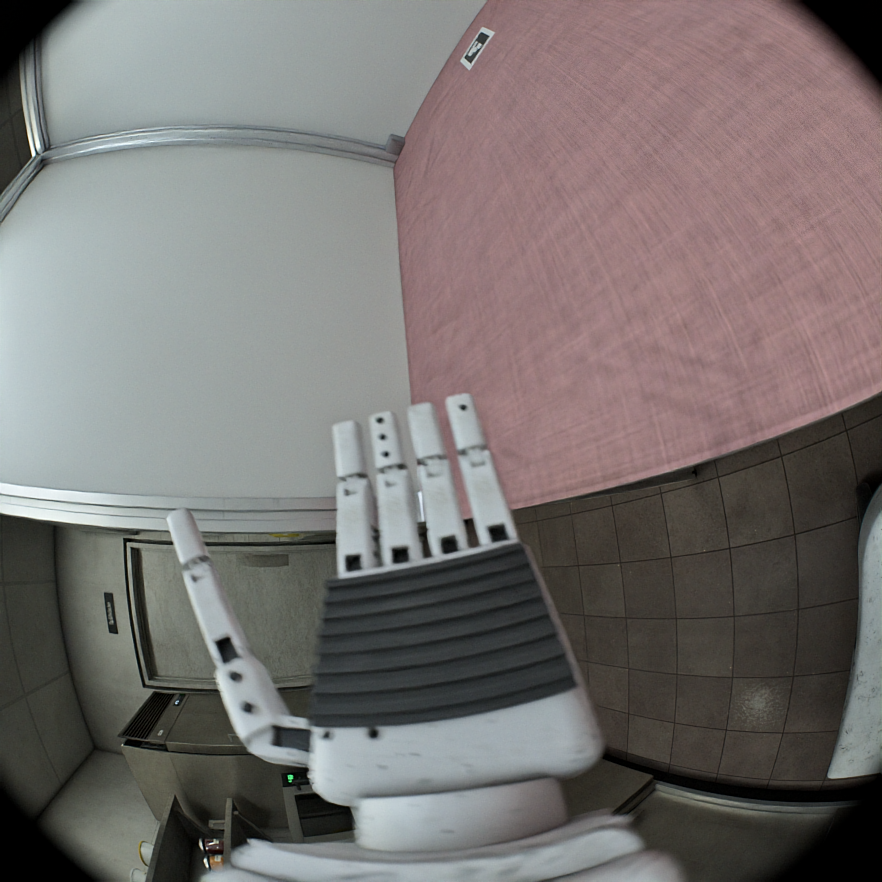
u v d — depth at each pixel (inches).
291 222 20.94
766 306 4.52
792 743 11.59
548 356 10.64
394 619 3.87
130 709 44.02
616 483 8.23
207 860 13.39
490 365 13.56
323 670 3.31
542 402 10.90
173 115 15.84
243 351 17.14
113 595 54.10
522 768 2.13
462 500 15.23
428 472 6.44
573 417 9.69
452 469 16.12
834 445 17.21
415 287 20.89
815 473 19.02
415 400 20.26
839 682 10.30
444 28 14.48
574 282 9.49
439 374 17.56
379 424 6.86
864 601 7.11
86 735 31.01
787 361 4.24
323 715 2.79
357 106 21.43
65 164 12.02
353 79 18.58
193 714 44.25
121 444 12.77
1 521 28.64
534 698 2.70
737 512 26.81
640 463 7.60
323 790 2.12
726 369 5.54
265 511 14.29
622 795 21.70
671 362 6.80
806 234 3.27
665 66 4.58
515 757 2.23
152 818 19.66
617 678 36.97
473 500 5.83
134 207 15.47
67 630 42.84
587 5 5.63
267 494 15.73
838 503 16.32
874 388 2.51
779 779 10.00
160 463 13.61
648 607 35.33
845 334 2.98
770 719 15.80
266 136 21.15
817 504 18.49
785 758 11.18
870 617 6.23
